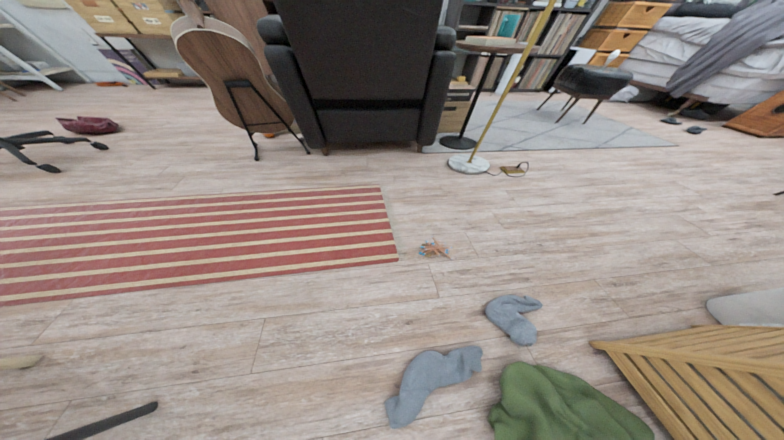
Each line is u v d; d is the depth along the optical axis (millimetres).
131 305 553
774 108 1554
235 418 408
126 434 387
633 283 658
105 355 472
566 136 1497
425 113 960
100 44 1819
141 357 472
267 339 507
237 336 510
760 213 942
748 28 1457
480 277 652
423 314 564
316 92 815
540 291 626
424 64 752
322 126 986
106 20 1521
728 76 1603
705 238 814
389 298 593
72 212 780
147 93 1869
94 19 1510
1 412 401
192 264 642
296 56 688
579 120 1763
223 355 481
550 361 497
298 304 571
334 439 392
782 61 1395
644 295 629
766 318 498
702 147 1460
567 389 438
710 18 1850
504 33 864
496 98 2194
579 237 792
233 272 628
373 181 1009
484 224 824
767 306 497
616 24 1897
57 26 1691
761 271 710
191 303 562
